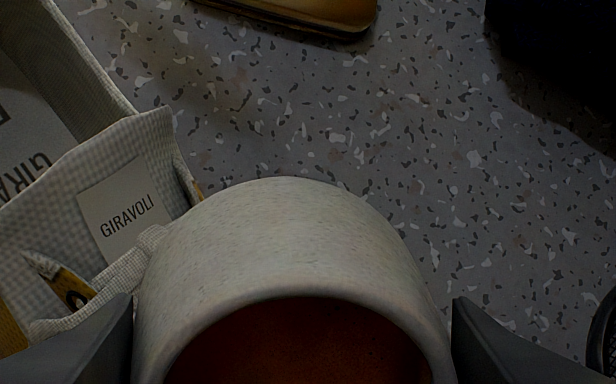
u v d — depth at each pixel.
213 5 0.512
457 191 0.533
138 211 0.383
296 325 0.272
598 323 0.533
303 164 0.510
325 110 0.521
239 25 0.517
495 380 0.239
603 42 0.536
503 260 0.532
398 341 0.276
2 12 0.435
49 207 0.371
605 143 0.569
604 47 0.536
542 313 0.531
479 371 0.253
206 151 0.496
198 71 0.505
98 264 0.379
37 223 0.372
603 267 0.549
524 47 0.531
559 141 0.560
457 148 0.539
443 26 0.554
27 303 0.381
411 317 0.257
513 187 0.544
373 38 0.539
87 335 0.251
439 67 0.547
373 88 0.532
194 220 0.282
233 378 0.276
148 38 0.501
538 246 0.540
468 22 0.560
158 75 0.498
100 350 0.247
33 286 0.379
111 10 0.498
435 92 0.543
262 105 0.511
